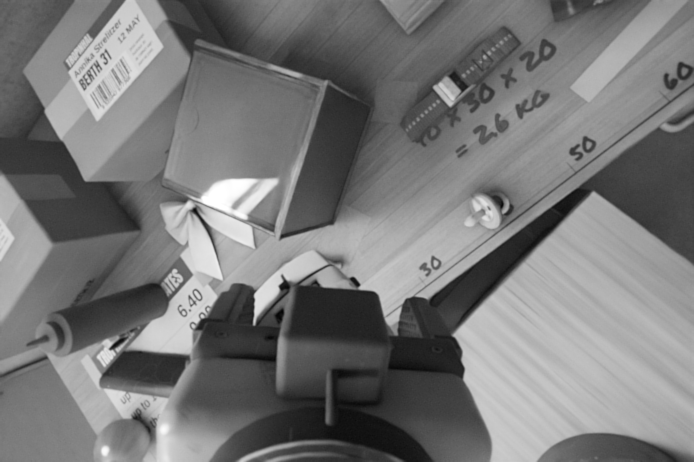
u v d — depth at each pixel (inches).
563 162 17.35
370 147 20.15
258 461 3.97
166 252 25.20
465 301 48.46
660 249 17.18
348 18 19.88
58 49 20.72
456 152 18.79
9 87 24.78
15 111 26.34
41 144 24.90
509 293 19.41
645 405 17.94
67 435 60.69
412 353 6.07
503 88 17.86
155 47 18.62
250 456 3.96
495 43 16.94
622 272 17.73
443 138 18.93
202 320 6.79
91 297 27.57
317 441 3.93
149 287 24.91
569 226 18.26
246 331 6.23
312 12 20.47
